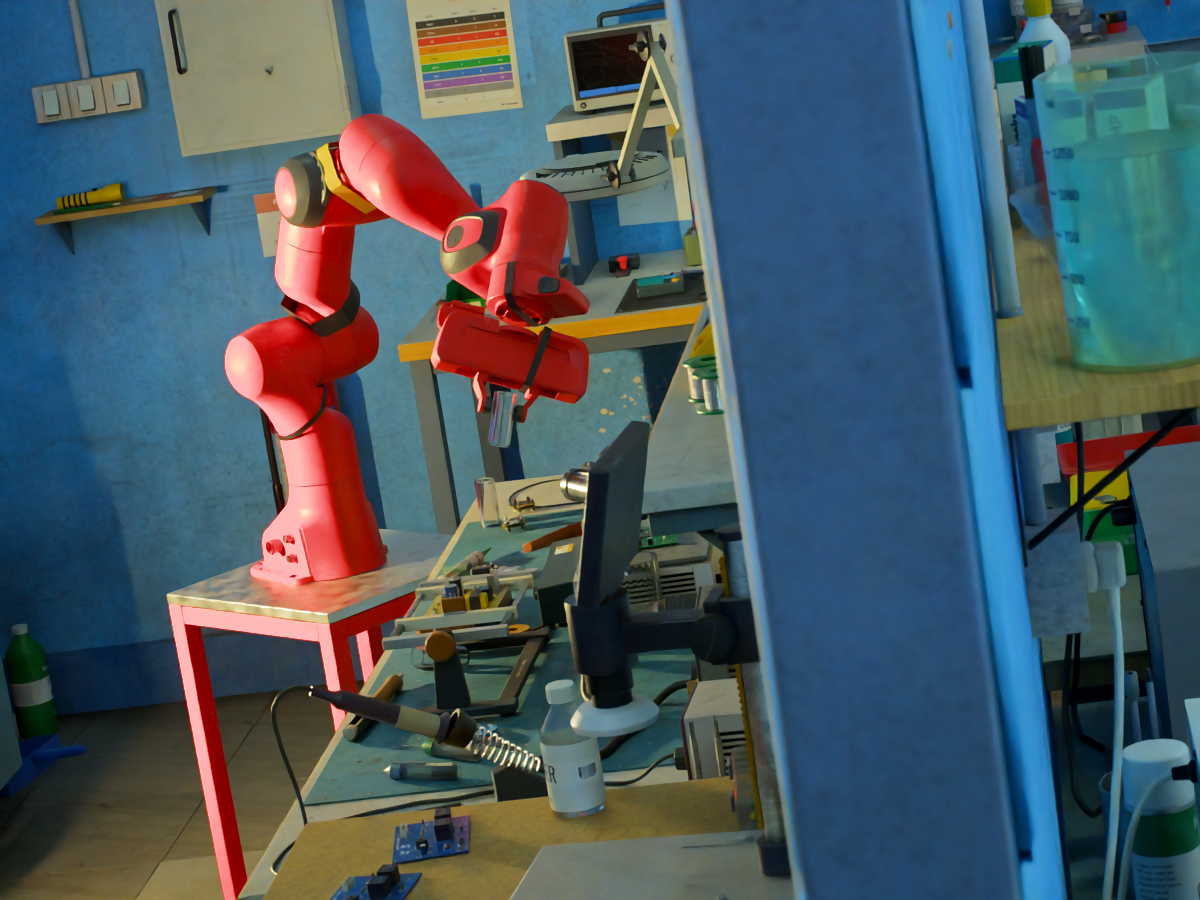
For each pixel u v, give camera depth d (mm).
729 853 2663
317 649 6644
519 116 6341
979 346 1364
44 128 6453
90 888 5576
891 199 1130
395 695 3632
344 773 3366
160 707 6680
